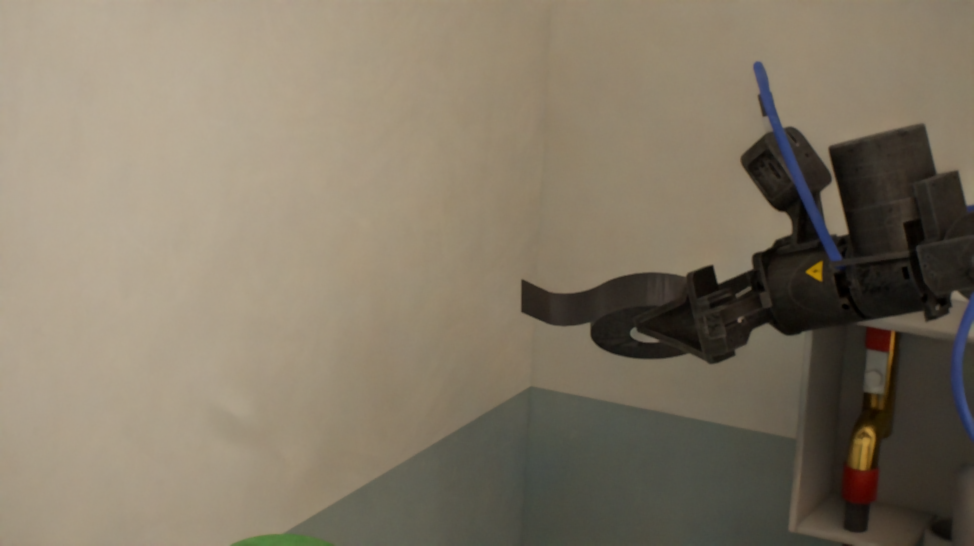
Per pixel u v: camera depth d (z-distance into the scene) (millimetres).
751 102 1678
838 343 1662
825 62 1645
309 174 1444
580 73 1736
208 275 1355
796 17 1648
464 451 1723
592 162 1748
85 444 1268
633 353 1563
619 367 1776
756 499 1747
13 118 1163
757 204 1693
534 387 1815
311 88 1429
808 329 1458
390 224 1555
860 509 1625
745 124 1684
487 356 1733
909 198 1386
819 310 1434
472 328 1700
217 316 1372
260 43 1366
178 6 1281
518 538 1843
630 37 1711
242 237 1383
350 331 1527
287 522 1491
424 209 1597
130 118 1256
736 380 1733
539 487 1833
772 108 1402
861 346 1674
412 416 1633
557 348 1798
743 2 1664
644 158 1727
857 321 1436
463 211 1654
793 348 1705
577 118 1746
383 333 1571
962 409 1275
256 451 1440
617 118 1730
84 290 1243
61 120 1200
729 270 1715
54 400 1234
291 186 1426
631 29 1709
